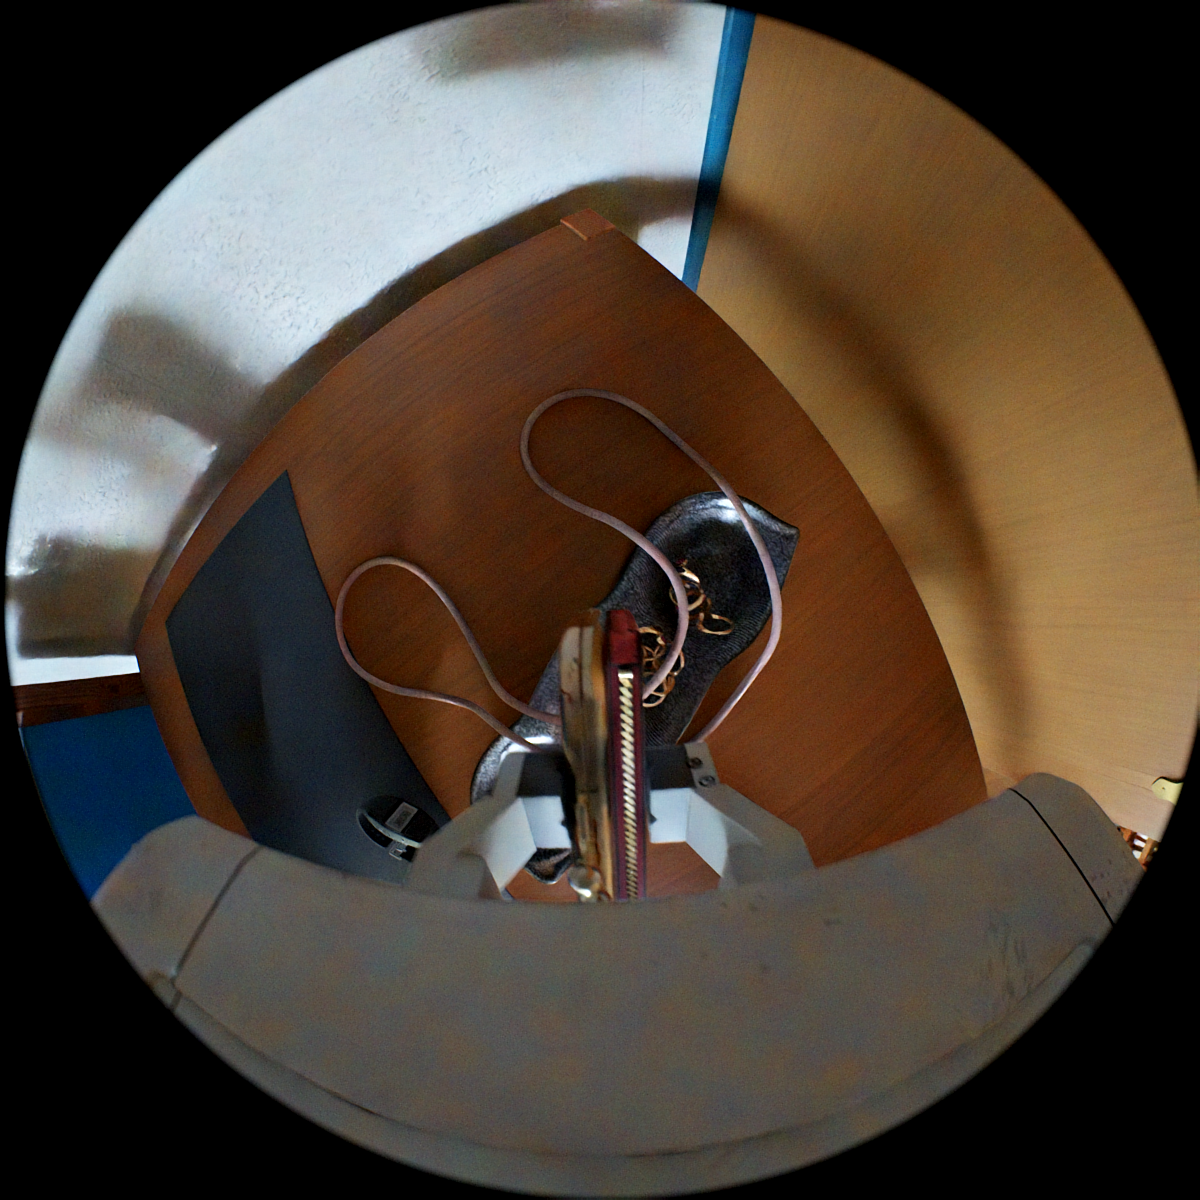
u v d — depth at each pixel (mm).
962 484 298
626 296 271
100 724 200
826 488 263
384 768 265
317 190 141
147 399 164
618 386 269
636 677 87
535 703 229
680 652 228
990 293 149
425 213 234
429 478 271
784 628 262
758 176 268
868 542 261
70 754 127
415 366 274
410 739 267
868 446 421
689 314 269
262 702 270
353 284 261
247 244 138
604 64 126
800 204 258
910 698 257
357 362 276
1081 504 159
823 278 316
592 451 268
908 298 234
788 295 387
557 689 235
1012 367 172
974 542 312
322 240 191
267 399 301
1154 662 96
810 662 260
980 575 319
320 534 273
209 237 102
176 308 128
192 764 274
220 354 207
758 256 381
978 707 376
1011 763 317
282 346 261
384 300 306
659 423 261
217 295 155
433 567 269
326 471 274
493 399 271
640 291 271
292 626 270
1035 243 77
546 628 266
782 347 470
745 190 303
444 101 121
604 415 268
